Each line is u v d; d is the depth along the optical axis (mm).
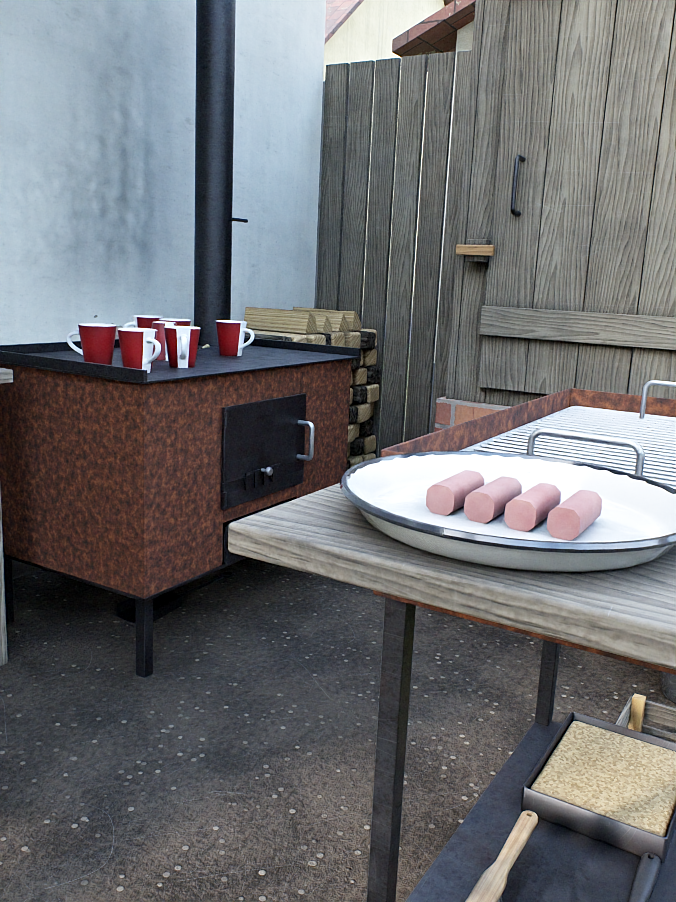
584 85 2081
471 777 1629
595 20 2045
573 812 1152
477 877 1059
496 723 1833
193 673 1994
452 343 2408
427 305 3473
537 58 2130
